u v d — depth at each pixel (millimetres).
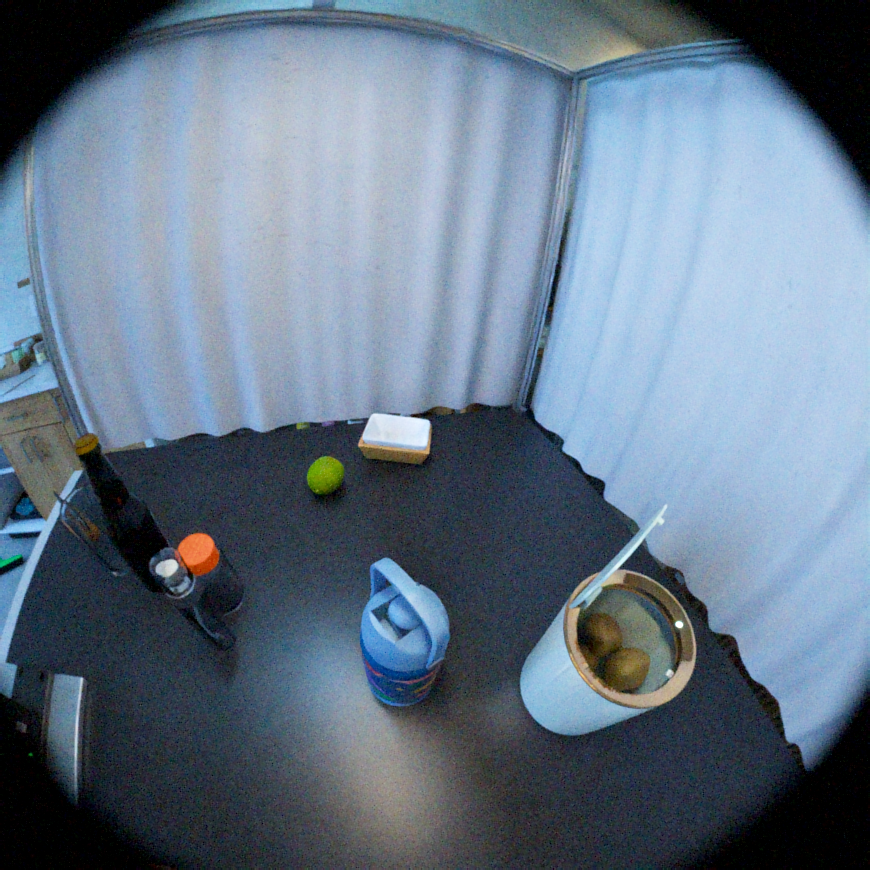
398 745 259
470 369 756
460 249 607
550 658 253
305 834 166
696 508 407
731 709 250
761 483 315
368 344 646
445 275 620
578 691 212
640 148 366
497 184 530
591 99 412
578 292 606
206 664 290
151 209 368
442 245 575
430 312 646
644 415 491
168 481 513
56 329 386
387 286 599
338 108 379
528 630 379
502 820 193
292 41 274
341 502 533
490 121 453
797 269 211
